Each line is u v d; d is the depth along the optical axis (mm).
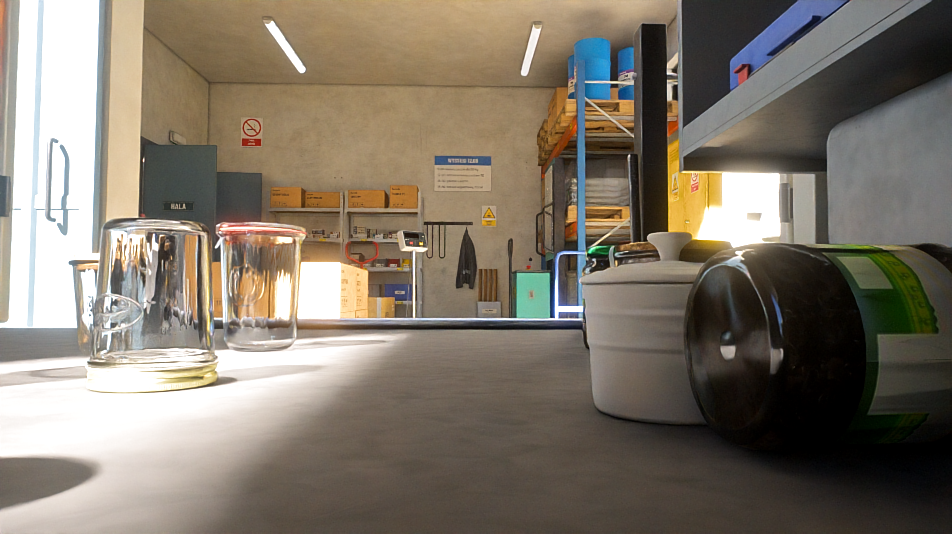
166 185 7135
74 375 548
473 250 8969
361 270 4710
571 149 7917
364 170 9022
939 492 226
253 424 342
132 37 3189
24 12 2887
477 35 7355
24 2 2889
